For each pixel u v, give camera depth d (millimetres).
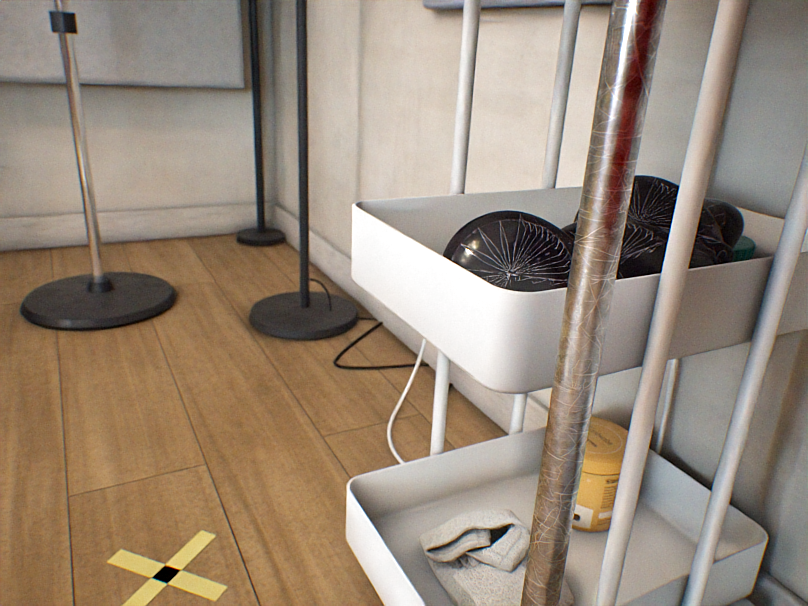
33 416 1123
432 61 1227
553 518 404
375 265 576
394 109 1387
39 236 1940
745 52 683
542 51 955
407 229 658
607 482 753
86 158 1460
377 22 1405
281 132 2095
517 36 1000
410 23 1281
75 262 1855
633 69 307
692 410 800
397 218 648
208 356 1360
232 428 1117
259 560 841
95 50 1719
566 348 366
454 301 463
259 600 782
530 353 427
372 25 1428
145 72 1789
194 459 1031
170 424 1119
